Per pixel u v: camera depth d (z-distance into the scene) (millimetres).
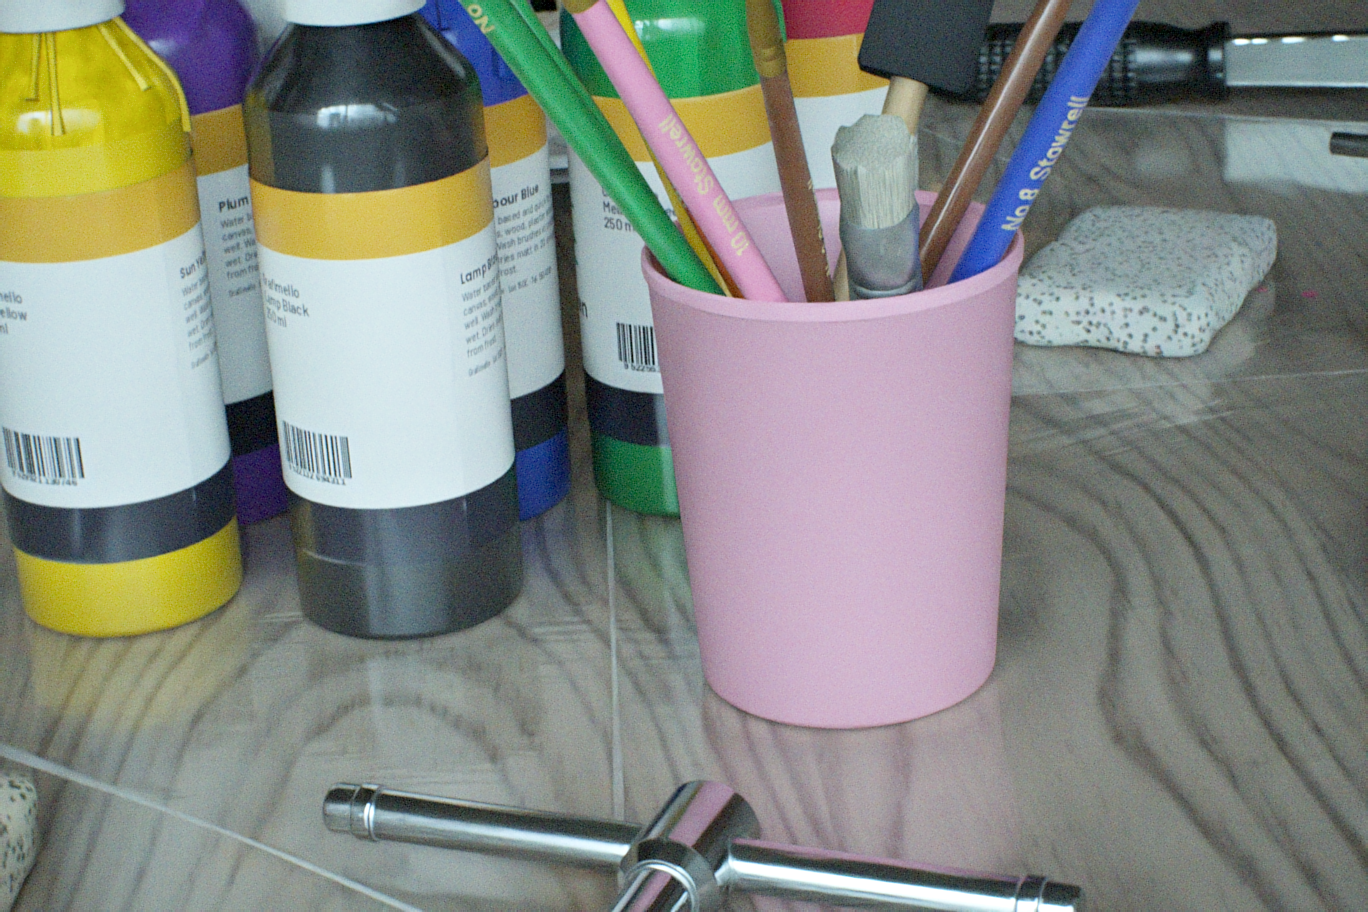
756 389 588
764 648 616
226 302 718
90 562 674
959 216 627
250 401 730
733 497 603
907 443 591
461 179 641
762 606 611
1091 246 852
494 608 678
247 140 644
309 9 629
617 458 730
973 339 591
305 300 644
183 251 663
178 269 662
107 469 666
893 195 559
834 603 605
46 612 685
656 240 591
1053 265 837
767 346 583
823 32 733
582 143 581
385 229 634
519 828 560
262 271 655
